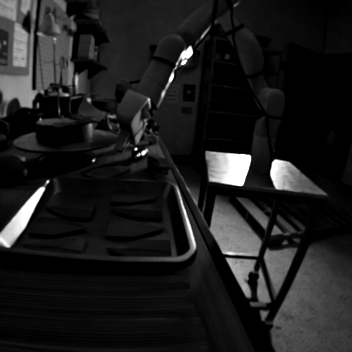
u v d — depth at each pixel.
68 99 1.235
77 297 0.182
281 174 0.916
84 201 0.405
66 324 0.156
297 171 0.984
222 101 3.321
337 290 1.277
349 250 1.706
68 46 1.616
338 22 2.824
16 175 0.427
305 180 0.875
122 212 0.375
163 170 0.500
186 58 0.617
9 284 0.177
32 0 0.877
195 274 0.267
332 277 1.401
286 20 2.994
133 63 2.919
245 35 0.697
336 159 4.899
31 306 0.163
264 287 1.332
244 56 0.737
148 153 0.742
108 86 2.971
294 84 3.253
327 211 2.165
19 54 0.887
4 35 0.722
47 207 0.359
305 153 3.781
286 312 1.139
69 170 0.542
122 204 0.411
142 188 0.458
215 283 0.255
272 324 1.004
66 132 0.510
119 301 0.187
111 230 0.324
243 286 1.339
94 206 0.383
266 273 1.174
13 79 0.893
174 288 0.207
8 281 0.180
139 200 0.421
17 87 0.945
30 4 0.869
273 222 1.226
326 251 1.698
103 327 0.160
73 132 0.520
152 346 0.150
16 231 0.282
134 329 0.162
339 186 3.126
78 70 1.980
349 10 2.553
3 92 0.822
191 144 3.479
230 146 3.601
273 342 0.958
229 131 3.509
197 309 0.218
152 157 0.560
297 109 3.425
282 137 3.540
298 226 1.860
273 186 0.777
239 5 2.826
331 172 4.046
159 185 0.463
